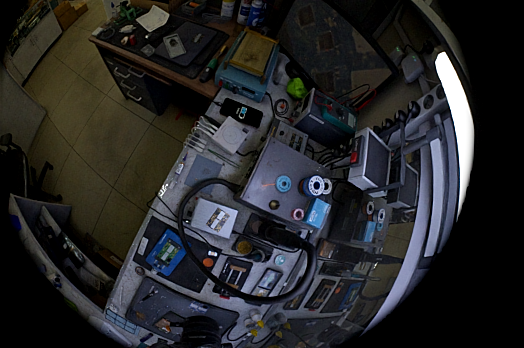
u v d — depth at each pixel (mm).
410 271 98
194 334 185
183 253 445
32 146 1003
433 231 89
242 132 595
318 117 537
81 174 1088
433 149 147
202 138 608
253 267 464
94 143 1210
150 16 815
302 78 766
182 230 438
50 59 1425
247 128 647
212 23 846
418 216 163
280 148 491
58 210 773
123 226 1025
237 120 642
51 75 1346
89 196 1041
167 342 248
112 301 299
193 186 541
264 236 394
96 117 1294
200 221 464
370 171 287
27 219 397
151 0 786
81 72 1433
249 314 369
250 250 451
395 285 107
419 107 244
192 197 530
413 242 139
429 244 83
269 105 699
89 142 1203
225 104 659
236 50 685
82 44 1580
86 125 1249
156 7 799
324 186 410
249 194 431
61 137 1147
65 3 1450
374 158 302
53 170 1014
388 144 370
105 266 778
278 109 699
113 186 1125
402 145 233
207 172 565
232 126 597
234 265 451
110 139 1253
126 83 1083
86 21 1762
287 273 463
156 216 486
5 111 514
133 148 1266
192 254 382
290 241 278
